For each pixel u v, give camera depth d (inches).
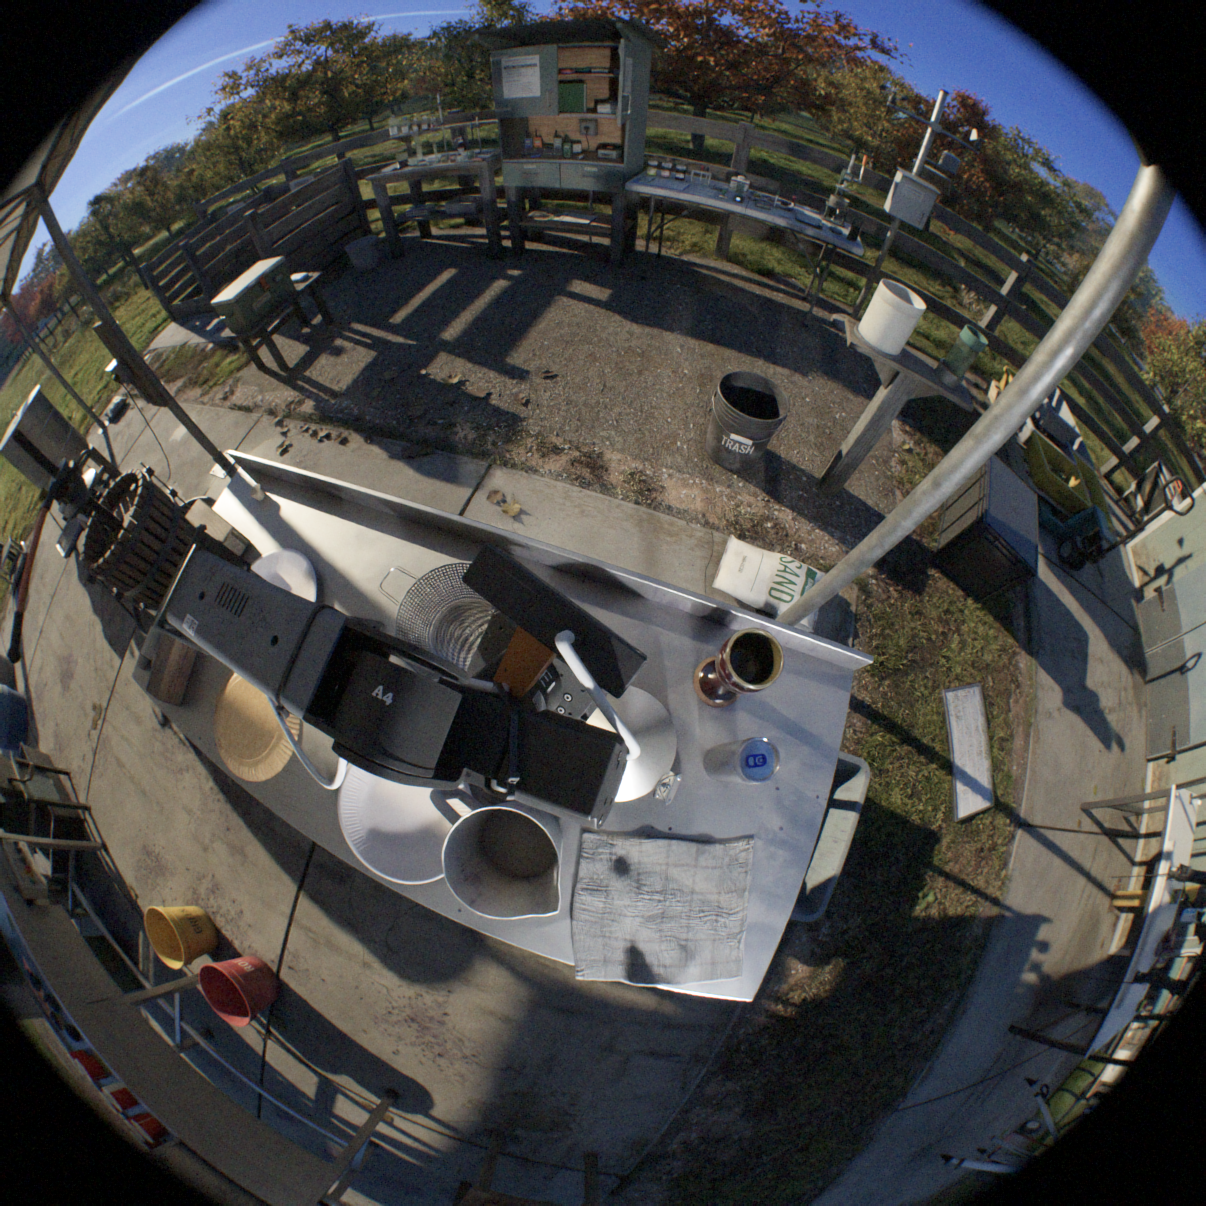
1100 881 37.59
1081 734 53.28
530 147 74.79
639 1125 32.22
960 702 57.24
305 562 28.07
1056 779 50.44
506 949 45.68
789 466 74.54
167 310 108.29
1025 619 63.85
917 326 99.12
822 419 79.96
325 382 83.98
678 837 22.61
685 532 68.57
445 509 69.90
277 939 42.52
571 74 48.94
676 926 20.50
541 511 69.77
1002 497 54.68
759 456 70.81
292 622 7.90
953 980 37.91
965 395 42.63
